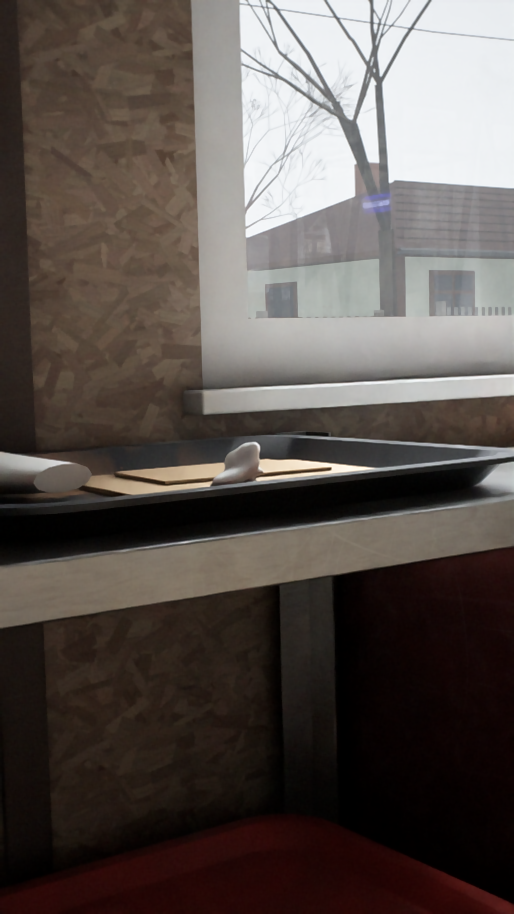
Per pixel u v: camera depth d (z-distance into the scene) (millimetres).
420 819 1089
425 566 1060
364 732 1141
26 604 597
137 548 631
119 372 1053
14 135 981
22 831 1019
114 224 1042
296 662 1149
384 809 1126
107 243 1040
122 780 1077
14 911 941
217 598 1123
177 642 1101
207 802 1130
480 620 1013
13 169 982
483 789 1025
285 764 1149
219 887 993
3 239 981
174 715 1104
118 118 1039
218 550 658
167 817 1106
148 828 1095
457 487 830
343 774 1169
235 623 1136
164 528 695
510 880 1008
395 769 1110
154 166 1061
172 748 1105
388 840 1125
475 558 1013
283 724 1145
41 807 1028
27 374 999
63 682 1040
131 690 1077
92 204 1030
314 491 747
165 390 1080
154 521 686
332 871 1018
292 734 1151
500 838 1013
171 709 1102
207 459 1023
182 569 646
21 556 613
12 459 804
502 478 899
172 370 1083
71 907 962
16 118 981
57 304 1017
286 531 683
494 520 774
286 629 1140
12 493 791
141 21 1046
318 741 1158
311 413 1172
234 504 714
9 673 1005
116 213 1043
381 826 1131
